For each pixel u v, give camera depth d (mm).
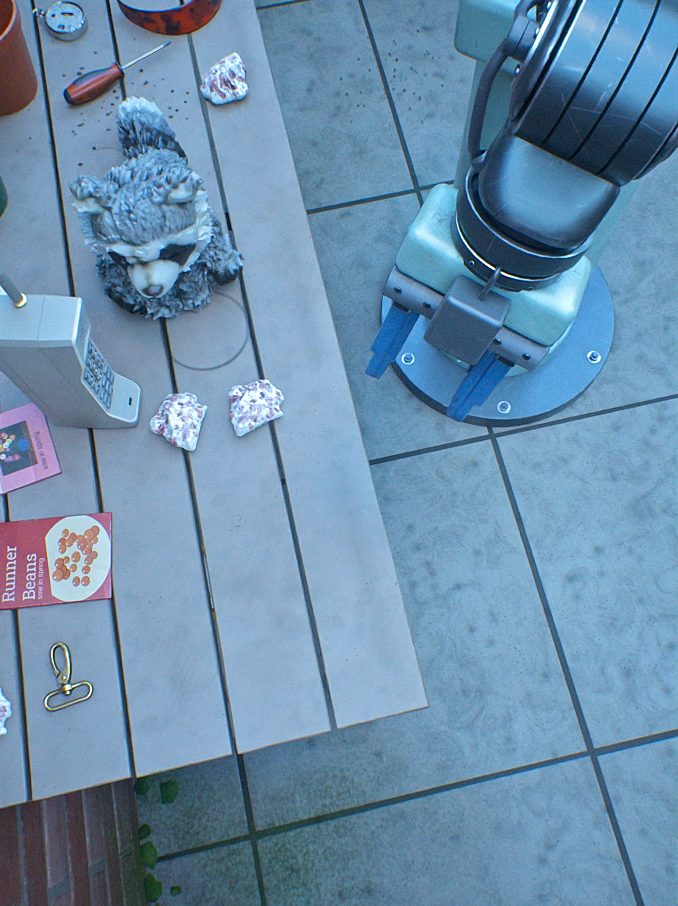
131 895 1272
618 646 1472
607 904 1335
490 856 1360
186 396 814
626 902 1336
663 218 1774
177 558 781
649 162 329
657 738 1419
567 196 358
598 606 1496
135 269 726
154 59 989
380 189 1817
